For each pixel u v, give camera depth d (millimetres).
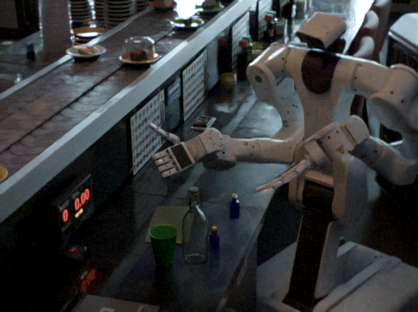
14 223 1949
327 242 2484
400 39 3756
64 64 2838
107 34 3223
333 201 2430
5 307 1958
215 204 2483
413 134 2225
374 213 3950
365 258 2848
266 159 2465
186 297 1997
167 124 3004
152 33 3235
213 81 3573
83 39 3291
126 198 2530
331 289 2850
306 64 2283
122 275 2098
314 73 2269
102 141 2416
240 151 2422
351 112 3781
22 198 1932
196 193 2069
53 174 2078
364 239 3705
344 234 3751
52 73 2734
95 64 2820
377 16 4688
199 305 1964
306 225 2520
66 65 2824
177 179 2662
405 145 2293
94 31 3381
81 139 2221
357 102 3808
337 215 2420
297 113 2495
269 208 2503
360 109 3905
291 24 4708
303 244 2532
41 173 2012
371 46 3841
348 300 2578
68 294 2018
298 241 2545
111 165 2507
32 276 2074
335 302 2550
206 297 1996
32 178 1969
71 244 2260
